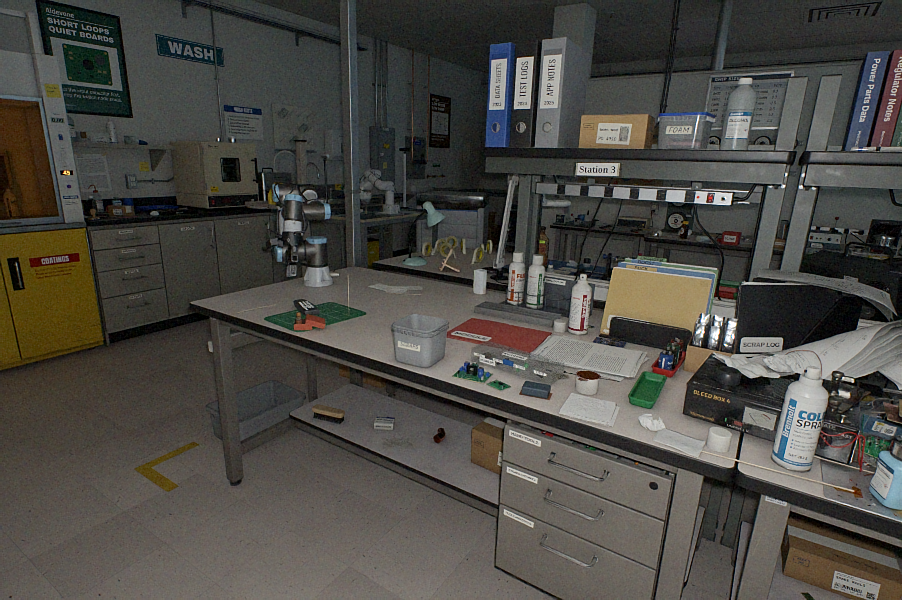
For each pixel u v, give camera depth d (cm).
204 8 436.4
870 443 102.1
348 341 155.1
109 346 361.6
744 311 145.5
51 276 321.6
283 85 515.3
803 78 146.5
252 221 439.3
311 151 550.1
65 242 324.8
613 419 111.2
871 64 123.2
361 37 591.8
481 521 197.3
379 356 144.1
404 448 209.4
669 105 438.3
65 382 304.8
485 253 309.6
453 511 202.4
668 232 431.0
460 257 294.6
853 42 564.4
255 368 332.4
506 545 135.1
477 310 187.1
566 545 124.4
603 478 111.8
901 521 82.1
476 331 166.2
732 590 143.6
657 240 396.0
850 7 440.5
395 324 140.1
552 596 164.0
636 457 111.4
